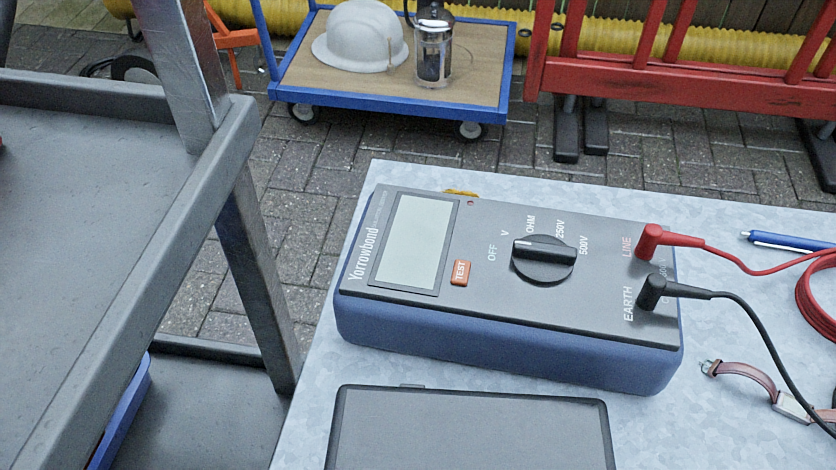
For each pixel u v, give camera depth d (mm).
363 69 1700
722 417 363
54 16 2188
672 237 356
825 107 1656
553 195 484
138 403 662
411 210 391
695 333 402
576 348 340
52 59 2010
